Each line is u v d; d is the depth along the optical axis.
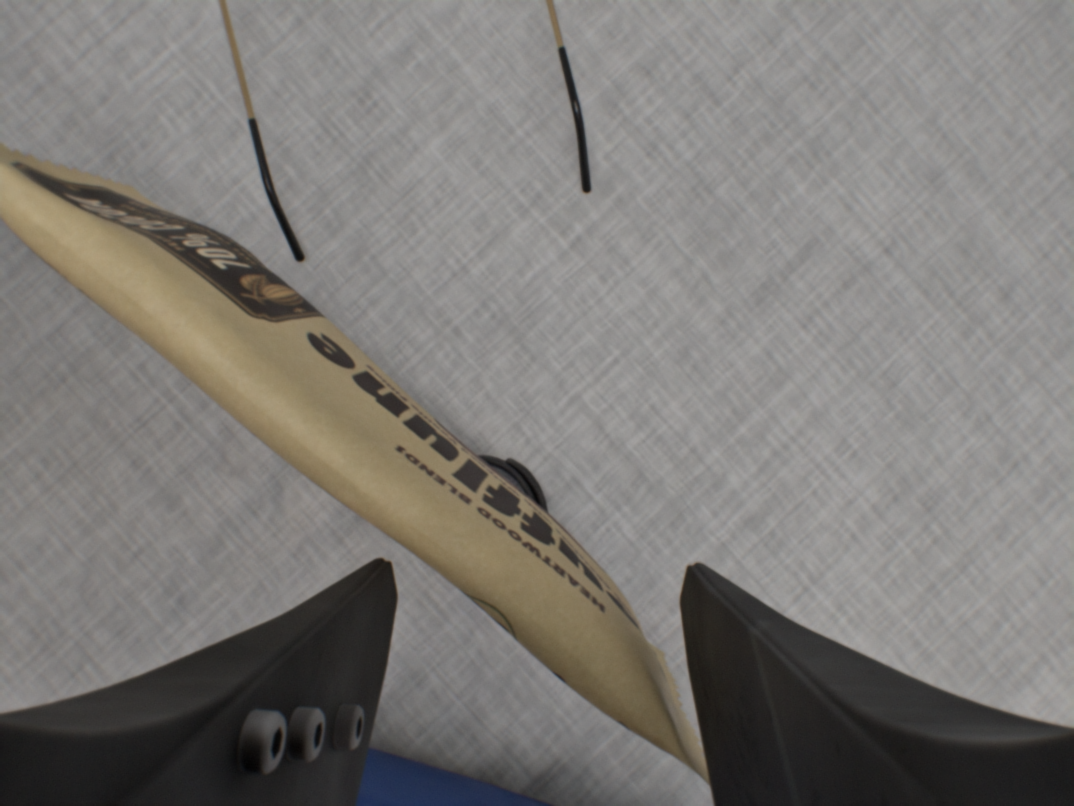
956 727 0.066
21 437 0.333
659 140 0.346
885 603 0.343
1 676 0.330
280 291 0.156
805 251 0.346
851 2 0.350
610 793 0.337
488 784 0.305
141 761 0.061
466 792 0.286
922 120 0.350
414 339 0.340
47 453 0.333
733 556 0.341
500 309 0.341
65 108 0.337
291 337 0.141
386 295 0.340
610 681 0.129
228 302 0.135
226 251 0.155
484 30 0.344
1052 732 0.064
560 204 0.343
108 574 0.332
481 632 0.337
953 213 0.349
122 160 0.338
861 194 0.348
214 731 0.071
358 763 0.123
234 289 0.141
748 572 0.341
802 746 0.085
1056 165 0.351
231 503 0.335
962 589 0.344
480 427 0.339
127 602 0.332
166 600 0.333
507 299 0.341
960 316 0.348
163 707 0.070
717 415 0.343
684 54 0.347
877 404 0.346
